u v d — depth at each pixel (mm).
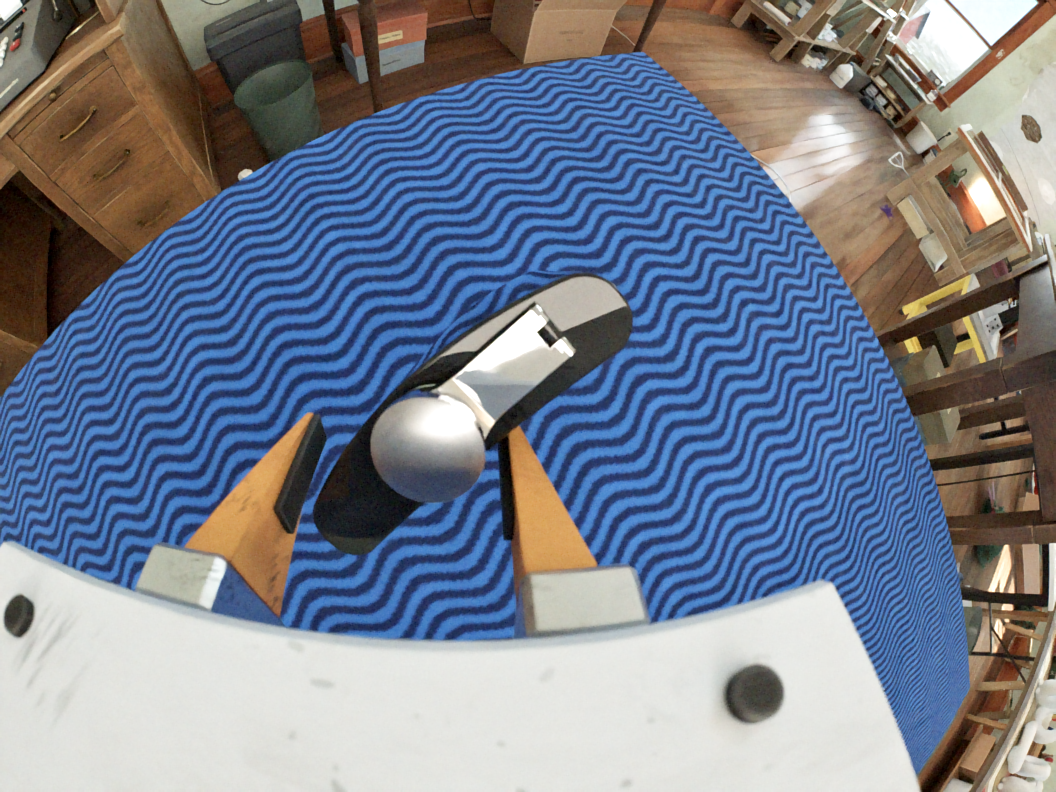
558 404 297
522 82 369
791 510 314
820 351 359
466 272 307
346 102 1140
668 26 1637
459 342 79
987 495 1404
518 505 74
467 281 305
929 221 1518
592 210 341
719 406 321
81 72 269
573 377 83
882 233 1563
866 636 303
